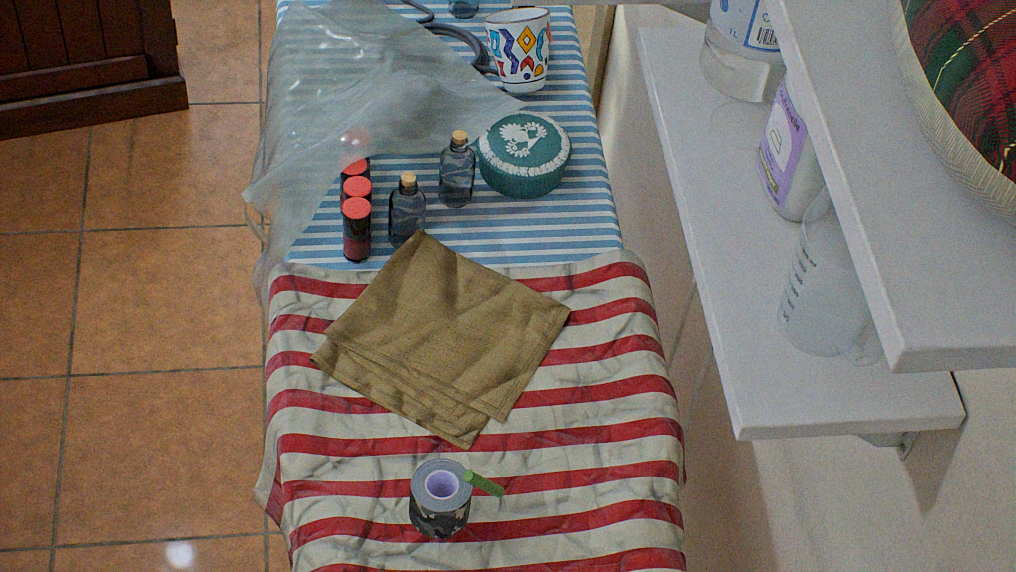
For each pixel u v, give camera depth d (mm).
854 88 698
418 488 1294
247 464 2385
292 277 1509
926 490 1107
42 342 2502
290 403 1408
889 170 664
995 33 605
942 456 1076
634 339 1494
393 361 1466
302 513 1338
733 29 1157
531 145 1616
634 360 1480
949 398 1034
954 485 1058
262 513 2330
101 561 2251
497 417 1437
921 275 625
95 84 2775
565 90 1752
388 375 1456
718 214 1127
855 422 1014
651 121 1936
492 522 1364
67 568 2238
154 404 2443
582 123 1719
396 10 1816
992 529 1001
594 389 1471
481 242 1585
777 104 1097
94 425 2406
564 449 1423
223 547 2286
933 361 608
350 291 1523
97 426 2405
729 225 1121
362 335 1483
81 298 2569
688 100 1206
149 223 2693
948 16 628
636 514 1360
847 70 706
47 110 2767
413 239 1535
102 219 2689
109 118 2836
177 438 2405
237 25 3061
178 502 2329
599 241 1602
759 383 1026
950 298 618
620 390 1466
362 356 1468
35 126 2788
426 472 1305
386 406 1435
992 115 601
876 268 626
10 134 2782
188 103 2875
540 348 1497
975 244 640
